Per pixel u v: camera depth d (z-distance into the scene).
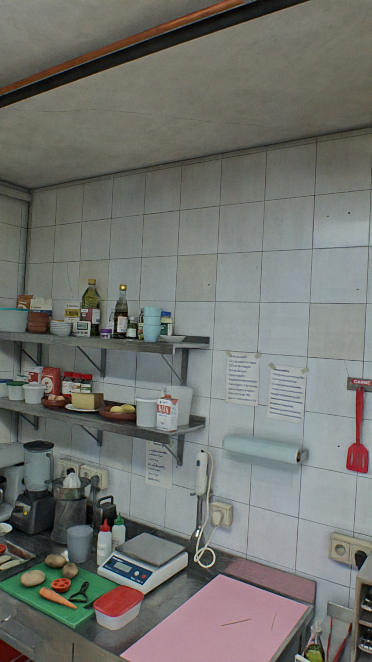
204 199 2.032
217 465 1.962
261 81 1.393
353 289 1.678
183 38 1.103
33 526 2.169
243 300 1.917
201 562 1.975
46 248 2.585
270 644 1.478
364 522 1.632
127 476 2.226
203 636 1.505
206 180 2.029
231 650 1.442
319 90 1.425
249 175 1.917
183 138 1.854
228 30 1.156
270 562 1.821
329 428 1.711
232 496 1.919
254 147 1.906
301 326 1.780
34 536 2.163
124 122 1.730
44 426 2.555
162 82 1.428
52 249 2.558
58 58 1.317
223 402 1.955
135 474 2.200
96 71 1.266
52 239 2.561
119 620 1.515
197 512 1.933
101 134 1.850
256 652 1.437
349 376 1.677
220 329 1.972
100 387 2.335
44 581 1.759
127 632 1.508
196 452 2.020
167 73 1.375
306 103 1.513
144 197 2.216
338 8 1.050
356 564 1.577
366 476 1.634
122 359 2.261
